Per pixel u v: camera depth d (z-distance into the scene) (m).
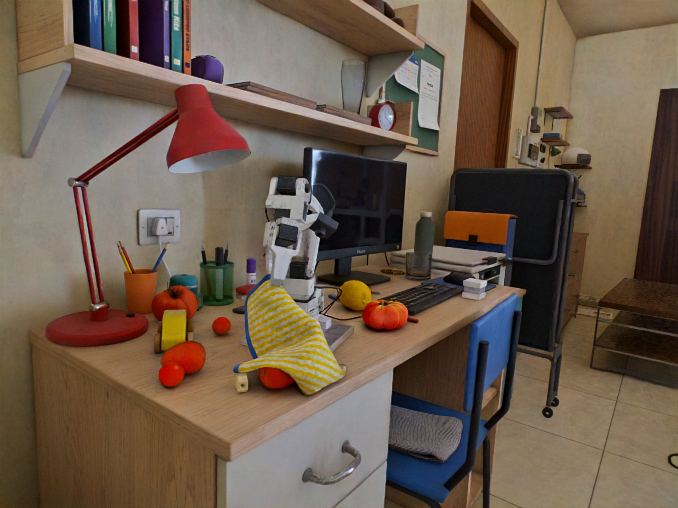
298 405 0.590
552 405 2.264
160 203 1.071
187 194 1.128
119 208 0.992
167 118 0.728
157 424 0.594
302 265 0.792
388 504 1.490
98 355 0.725
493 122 3.133
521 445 1.889
